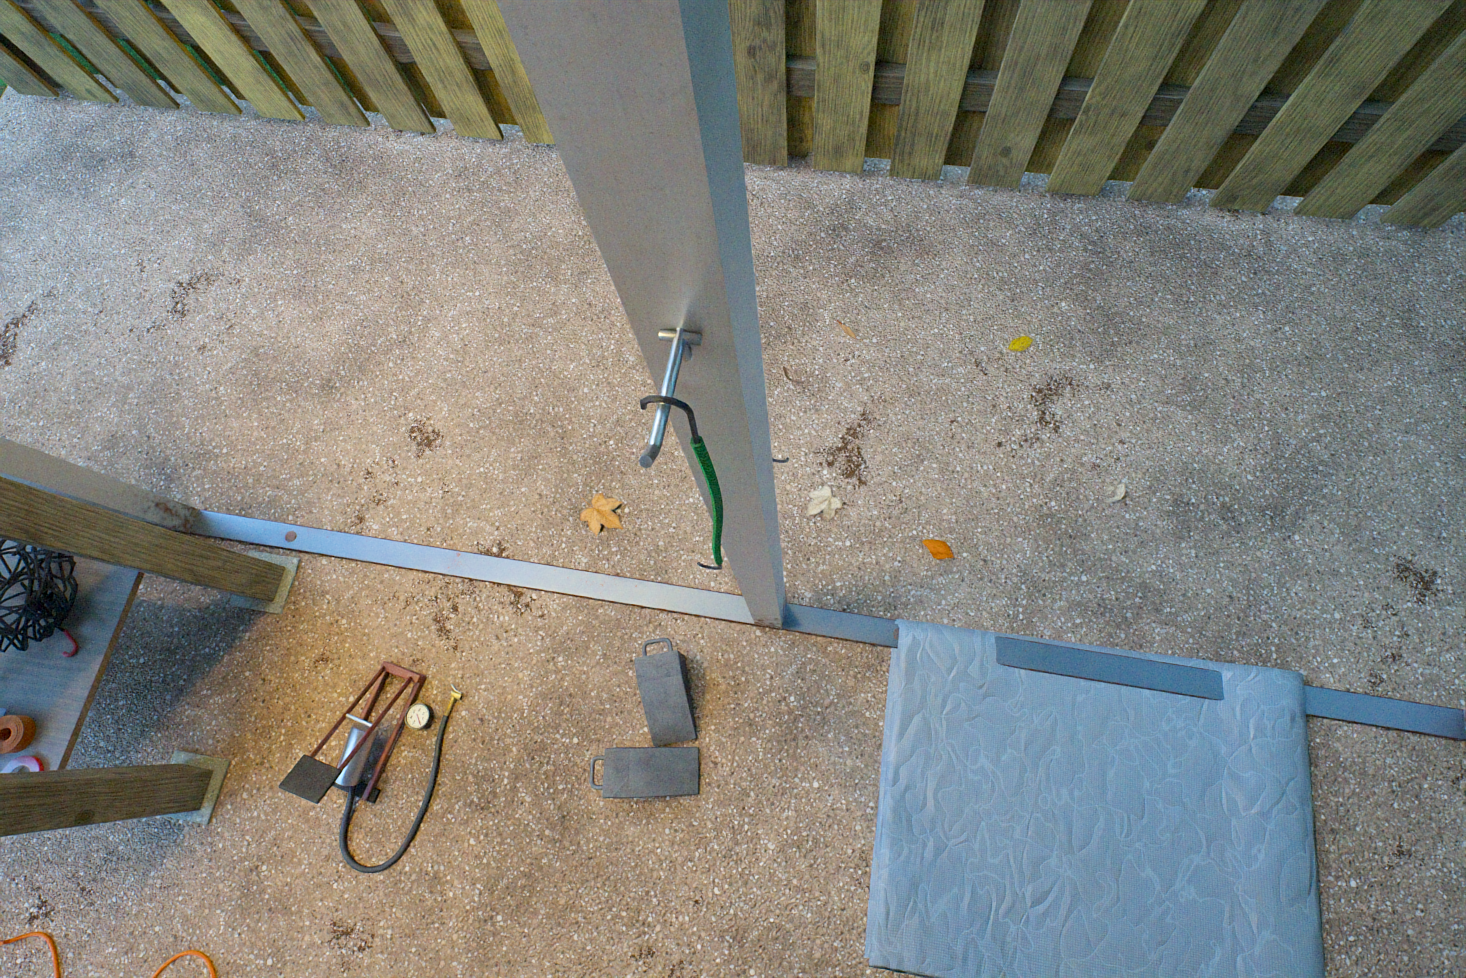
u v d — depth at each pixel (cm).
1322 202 195.7
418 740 178.0
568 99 29.7
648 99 29.0
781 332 204.7
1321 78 163.1
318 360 211.1
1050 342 198.8
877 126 204.0
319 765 160.5
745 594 139.1
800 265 210.7
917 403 195.9
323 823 173.6
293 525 195.5
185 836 174.7
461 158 229.5
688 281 40.8
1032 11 159.7
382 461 200.5
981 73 181.3
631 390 202.2
